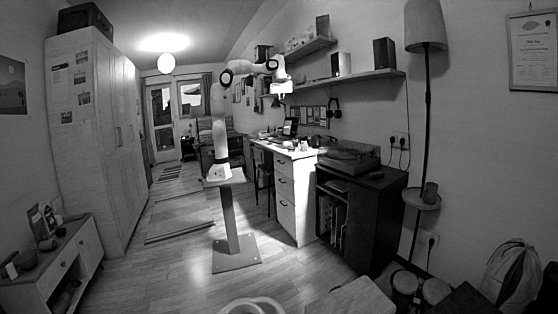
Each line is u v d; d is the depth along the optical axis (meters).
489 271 0.484
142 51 3.194
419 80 0.987
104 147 1.336
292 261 1.489
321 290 1.178
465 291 0.516
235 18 2.871
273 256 1.565
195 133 5.491
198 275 1.346
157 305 1.018
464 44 0.673
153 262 1.427
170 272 1.343
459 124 0.786
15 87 0.547
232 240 1.562
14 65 0.518
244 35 3.593
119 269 1.258
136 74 4.038
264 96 2.767
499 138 0.574
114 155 1.555
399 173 1.133
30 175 0.696
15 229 0.493
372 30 1.242
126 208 1.695
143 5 1.800
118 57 1.709
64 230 0.795
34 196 0.716
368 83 1.380
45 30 0.792
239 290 1.226
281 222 1.869
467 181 0.764
